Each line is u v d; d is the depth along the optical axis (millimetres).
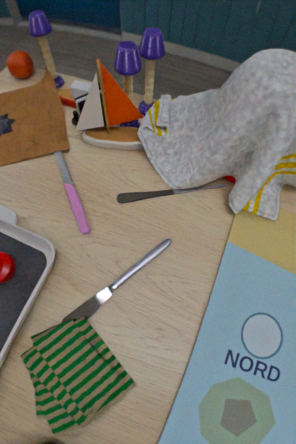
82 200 413
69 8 1797
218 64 1690
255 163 334
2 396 293
